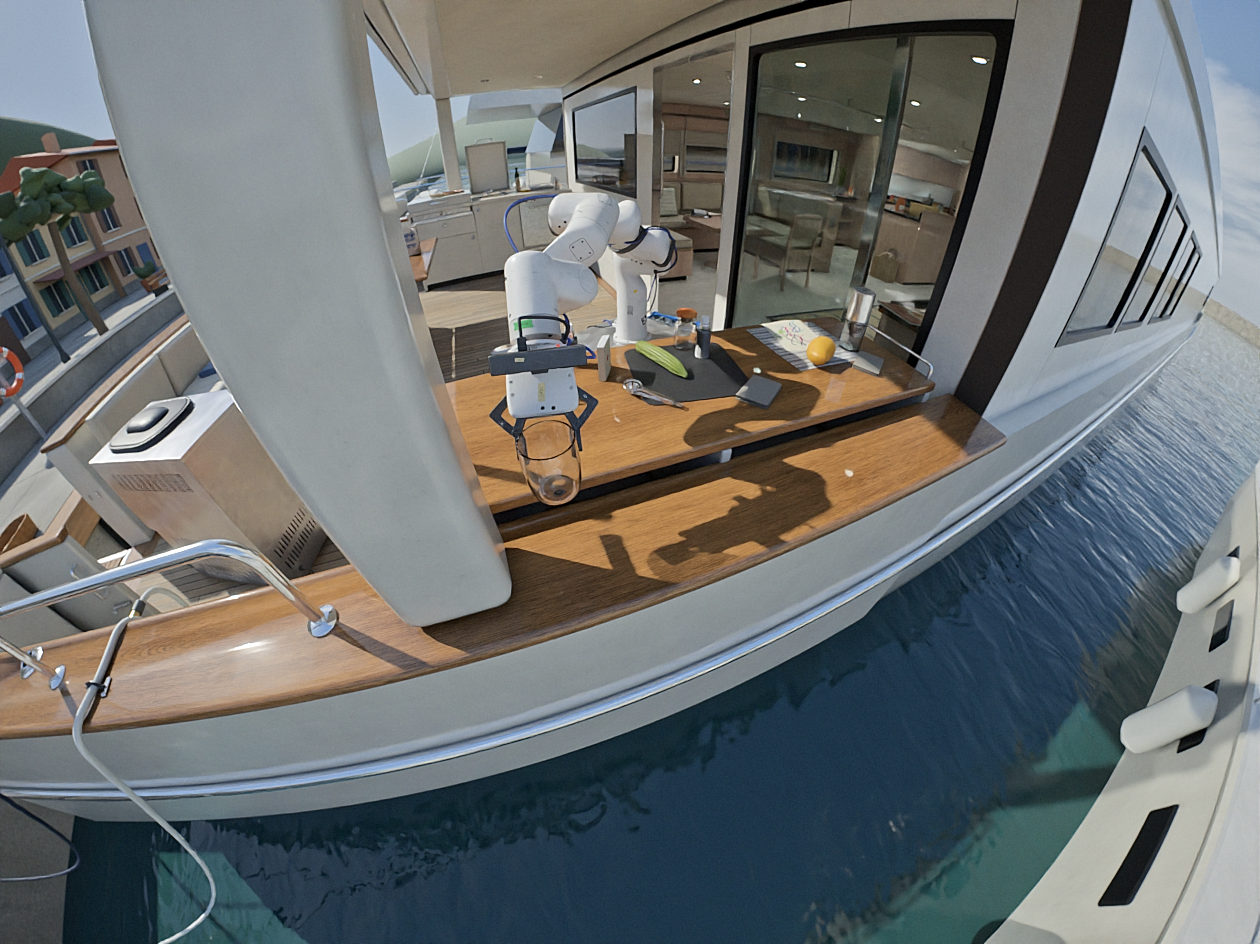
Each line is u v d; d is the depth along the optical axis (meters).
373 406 0.304
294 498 1.376
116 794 0.462
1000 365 0.881
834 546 0.842
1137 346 1.772
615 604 0.587
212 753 0.508
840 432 0.895
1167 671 1.523
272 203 0.180
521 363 0.488
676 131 4.351
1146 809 0.761
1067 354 1.040
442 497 0.395
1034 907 0.847
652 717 1.302
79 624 0.718
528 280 0.526
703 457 0.886
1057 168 0.557
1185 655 1.397
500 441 0.769
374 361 0.281
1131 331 1.421
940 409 0.984
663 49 1.775
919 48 0.987
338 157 0.185
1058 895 0.790
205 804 0.700
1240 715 0.615
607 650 0.731
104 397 1.224
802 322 1.216
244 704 0.411
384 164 0.254
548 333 0.542
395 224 0.282
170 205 0.143
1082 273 0.736
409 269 0.323
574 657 0.699
